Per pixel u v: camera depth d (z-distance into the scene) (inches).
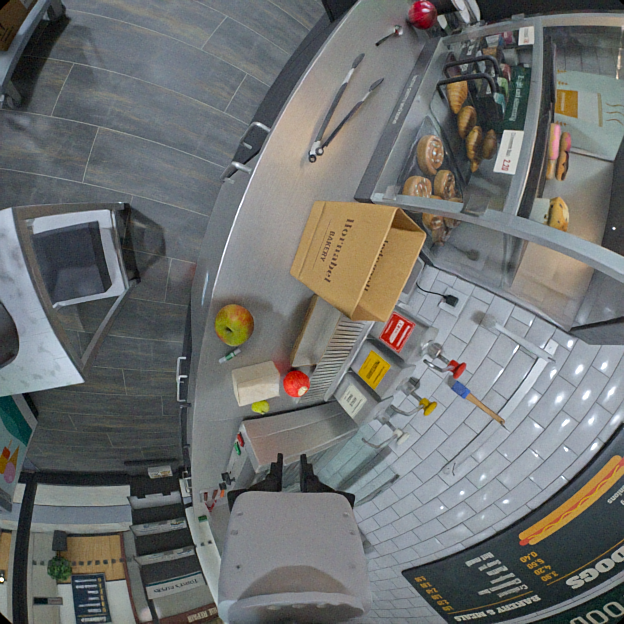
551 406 11.84
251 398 17.34
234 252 12.09
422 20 5.44
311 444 20.69
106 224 21.61
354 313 11.24
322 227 12.22
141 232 31.42
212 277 16.96
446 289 24.60
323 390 26.53
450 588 9.70
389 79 9.97
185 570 31.26
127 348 39.44
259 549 2.67
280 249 13.82
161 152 25.95
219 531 27.69
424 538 17.28
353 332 23.15
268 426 20.83
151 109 19.96
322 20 14.72
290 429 21.76
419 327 19.37
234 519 3.55
